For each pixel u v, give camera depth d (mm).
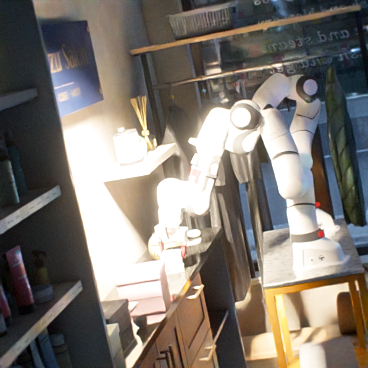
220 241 4709
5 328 2398
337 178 4656
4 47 2733
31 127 2764
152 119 5109
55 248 2821
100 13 4474
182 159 4748
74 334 2863
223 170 4754
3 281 2872
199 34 4774
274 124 3767
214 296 4768
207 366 4017
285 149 3771
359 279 3693
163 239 4188
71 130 3808
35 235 2825
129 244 4327
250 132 4155
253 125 3749
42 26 3563
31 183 2796
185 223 4862
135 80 4897
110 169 4138
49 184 2787
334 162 4629
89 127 4038
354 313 4641
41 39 2713
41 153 2773
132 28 5009
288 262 3994
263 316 5495
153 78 5280
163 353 3326
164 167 4762
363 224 4728
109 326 3152
